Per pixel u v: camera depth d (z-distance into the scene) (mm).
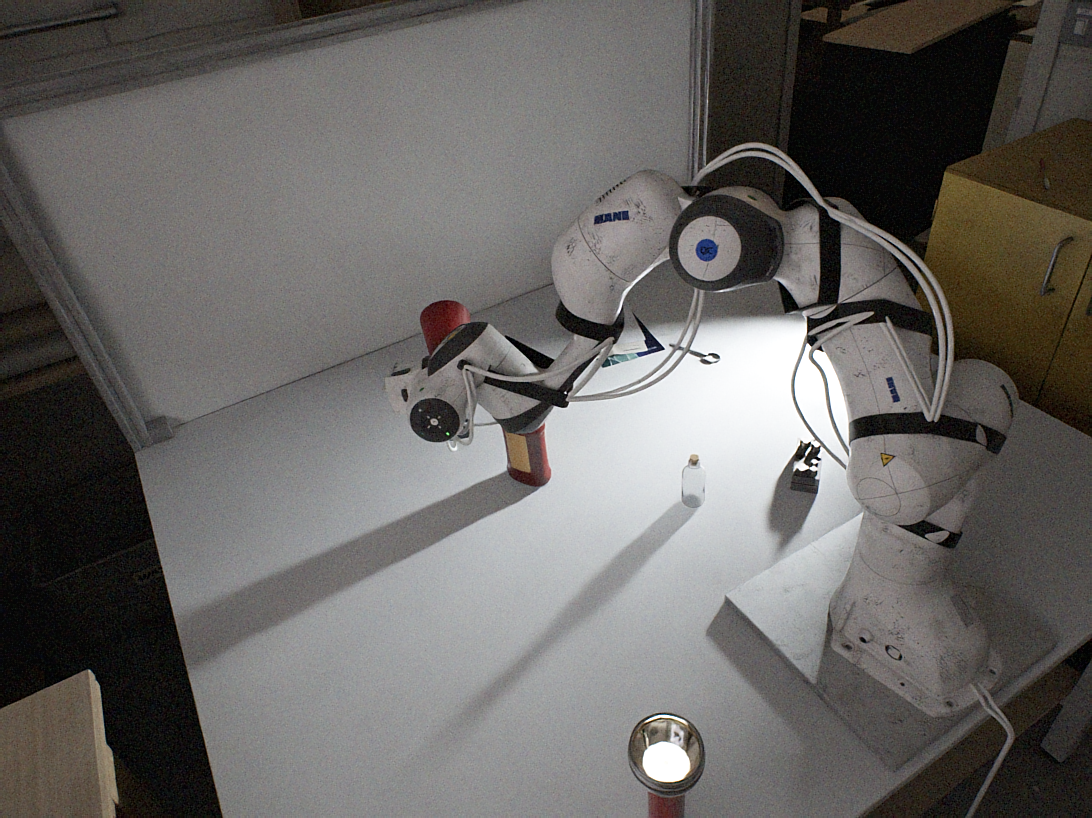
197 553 1327
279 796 984
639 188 888
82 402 2131
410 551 1285
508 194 1741
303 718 1066
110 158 1311
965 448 814
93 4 1701
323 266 1603
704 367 1606
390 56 1460
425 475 1427
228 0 1821
